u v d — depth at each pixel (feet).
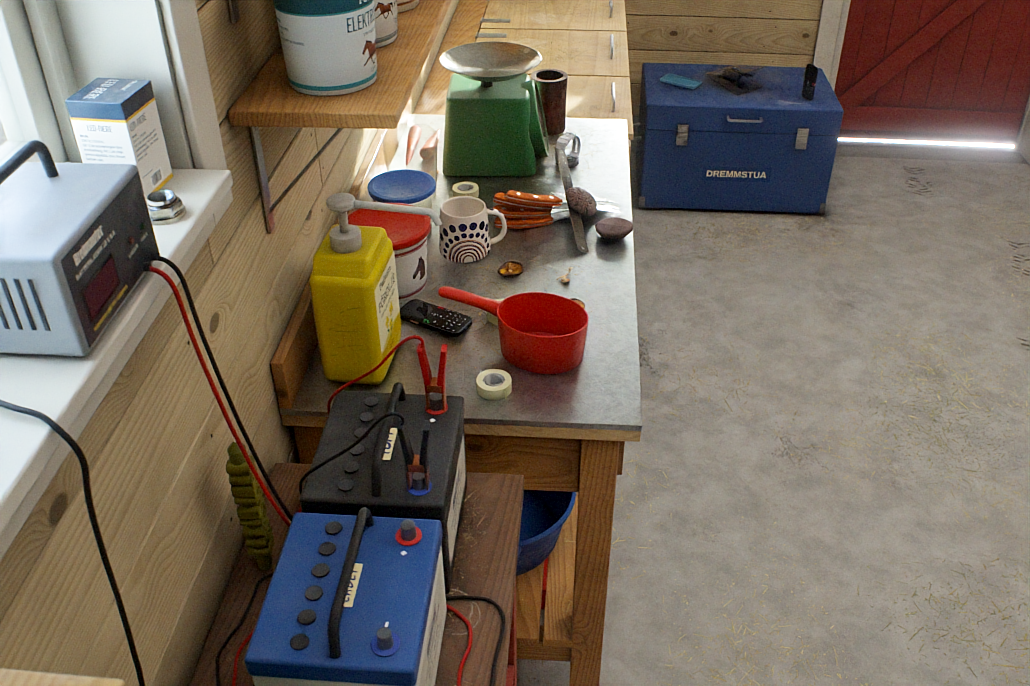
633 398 4.881
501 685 3.723
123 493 3.167
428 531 3.637
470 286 5.730
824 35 12.442
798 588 7.352
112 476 3.086
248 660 3.178
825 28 12.386
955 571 7.458
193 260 3.686
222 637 3.904
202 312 3.798
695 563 7.566
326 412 4.813
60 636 2.781
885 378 9.443
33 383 2.531
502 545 4.307
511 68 6.747
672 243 11.572
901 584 7.367
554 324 5.285
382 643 3.179
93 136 3.220
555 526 6.085
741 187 11.940
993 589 7.309
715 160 11.749
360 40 3.977
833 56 12.654
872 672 6.731
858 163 13.345
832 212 12.193
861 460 8.499
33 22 3.150
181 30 3.334
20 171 2.797
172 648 3.604
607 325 5.399
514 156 6.792
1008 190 12.700
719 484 8.274
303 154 5.092
